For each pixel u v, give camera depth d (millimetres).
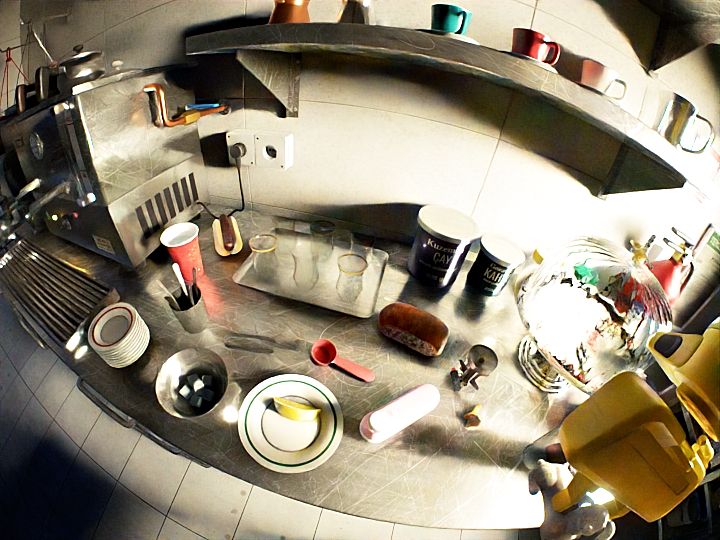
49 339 325
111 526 523
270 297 515
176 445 284
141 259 488
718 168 283
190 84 452
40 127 254
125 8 344
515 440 349
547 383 414
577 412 140
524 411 388
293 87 495
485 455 332
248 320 467
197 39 258
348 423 358
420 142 539
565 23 285
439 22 264
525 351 465
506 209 589
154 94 373
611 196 479
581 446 116
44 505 398
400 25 383
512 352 482
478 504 276
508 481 299
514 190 553
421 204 637
